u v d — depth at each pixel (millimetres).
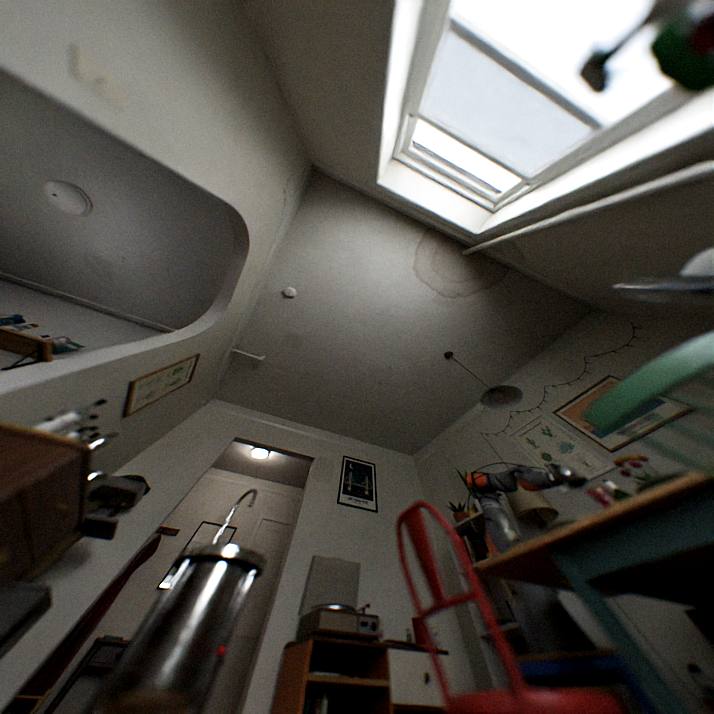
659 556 550
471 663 1485
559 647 788
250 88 869
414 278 2054
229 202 1118
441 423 2964
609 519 628
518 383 2421
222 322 1809
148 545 2416
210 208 1808
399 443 3171
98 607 1950
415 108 995
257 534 2940
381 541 1998
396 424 2986
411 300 2156
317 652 1277
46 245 1961
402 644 1251
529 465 1872
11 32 409
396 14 558
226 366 2518
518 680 463
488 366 2514
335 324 2290
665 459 1278
